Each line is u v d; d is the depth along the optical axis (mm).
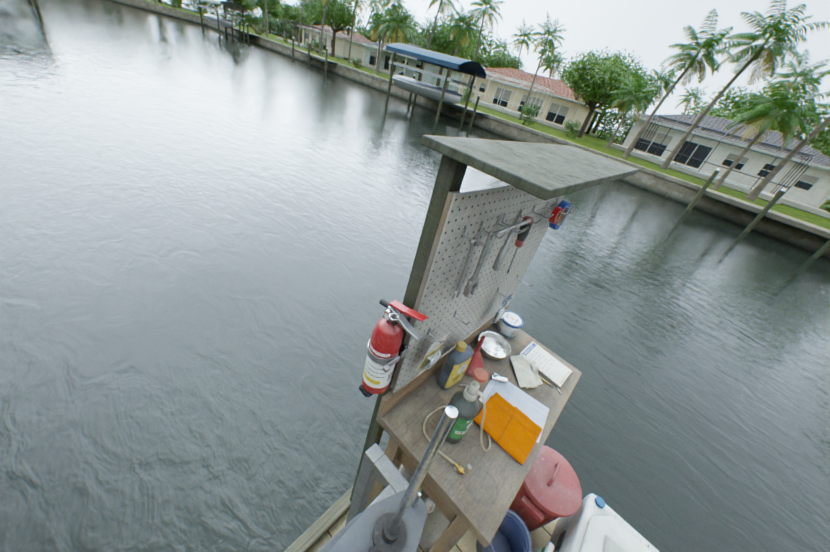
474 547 1462
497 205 773
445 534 960
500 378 1206
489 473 916
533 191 451
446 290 817
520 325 1421
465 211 662
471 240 688
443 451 937
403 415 1001
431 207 658
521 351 1399
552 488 1409
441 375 1106
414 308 774
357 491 965
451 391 1125
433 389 1113
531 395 1202
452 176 602
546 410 1158
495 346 1367
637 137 21954
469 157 505
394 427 961
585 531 1293
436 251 668
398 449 1034
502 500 864
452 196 608
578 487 1456
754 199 19419
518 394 1189
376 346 772
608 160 1058
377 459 843
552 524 1626
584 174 641
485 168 492
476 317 1188
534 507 1402
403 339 839
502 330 1446
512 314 1480
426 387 1112
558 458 1544
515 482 913
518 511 1512
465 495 851
